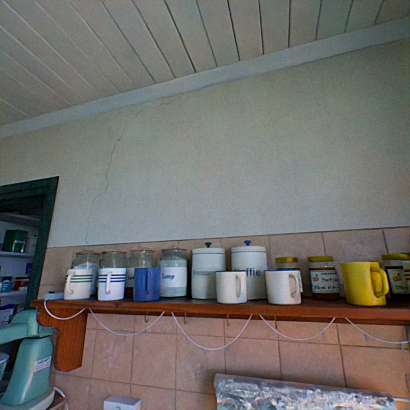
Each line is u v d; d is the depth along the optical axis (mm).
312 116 896
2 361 727
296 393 599
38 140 1351
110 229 1033
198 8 811
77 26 856
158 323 853
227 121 1004
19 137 1413
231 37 906
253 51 966
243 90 1023
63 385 897
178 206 963
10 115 1326
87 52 957
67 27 859
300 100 929
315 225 788
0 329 719
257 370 722
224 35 898
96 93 1176
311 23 860
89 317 943
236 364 743
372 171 781
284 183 858
